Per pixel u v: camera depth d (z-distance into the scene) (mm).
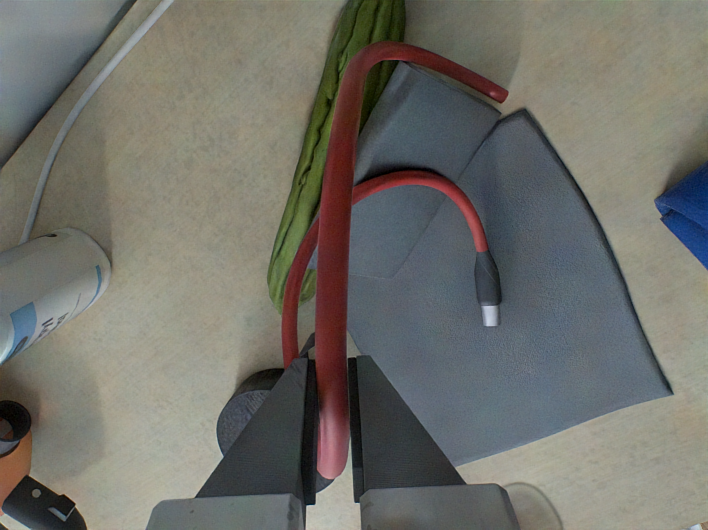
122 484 431
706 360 288
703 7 232
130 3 297
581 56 249
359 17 238
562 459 331
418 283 309
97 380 395
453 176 269
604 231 276
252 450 94
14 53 262
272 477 88
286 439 97
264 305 339
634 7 238
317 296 110
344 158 117
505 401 324
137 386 389
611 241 277
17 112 312
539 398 318
